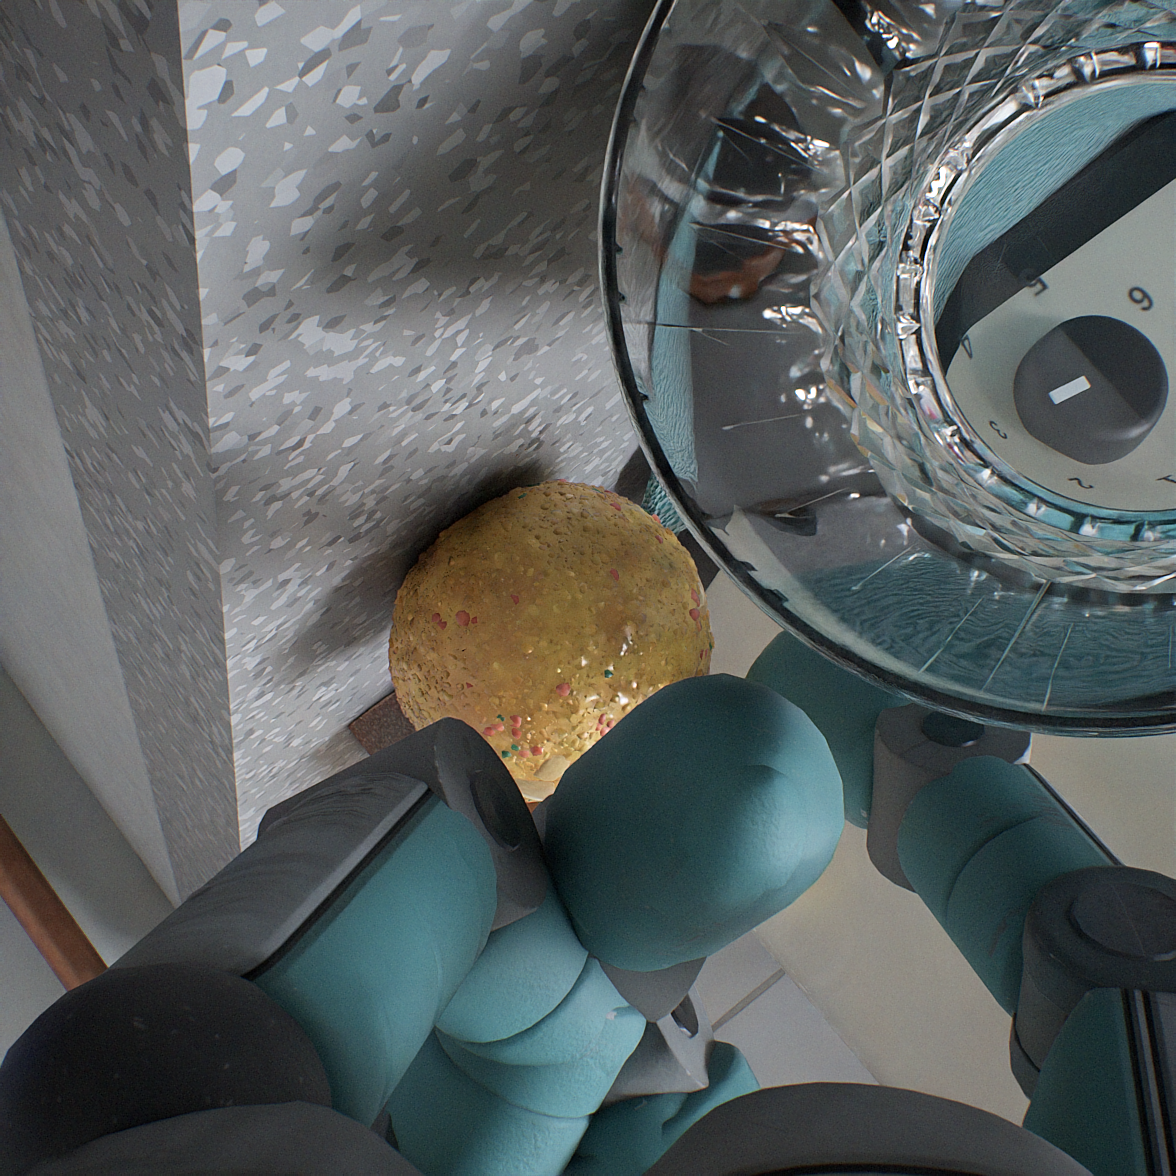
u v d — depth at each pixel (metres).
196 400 0.174
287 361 0.176
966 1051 0.396
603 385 0.256
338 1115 0.115
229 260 0.150
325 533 0.228
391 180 0.158
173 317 0.163
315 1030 0.129
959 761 0.224
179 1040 0.117
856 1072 0.646
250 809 0.336
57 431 0.253
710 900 0.174
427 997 0.148
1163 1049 0.177
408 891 0.152
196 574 0.228
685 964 0.193
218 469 0.187
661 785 0.173
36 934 0.602
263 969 0.129
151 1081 0.115
